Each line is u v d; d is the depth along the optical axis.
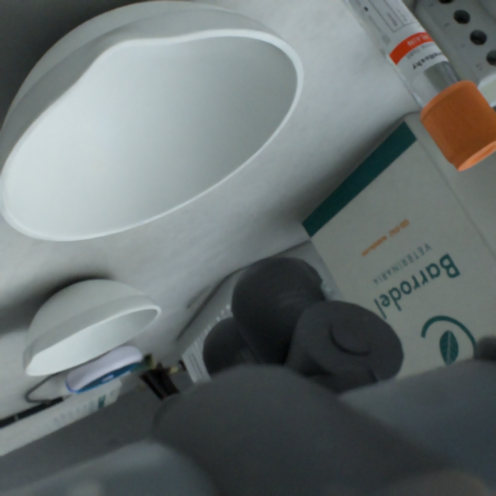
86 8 0.126
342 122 0.293
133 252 0.311
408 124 0.336
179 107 0.169
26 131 0.101
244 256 0.470
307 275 0.082
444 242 0.340
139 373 0.850
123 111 0.163
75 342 0.336
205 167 0.180
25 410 0.616
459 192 0.323
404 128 0.339
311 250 0.549
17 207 0.133
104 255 0.290
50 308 0.279
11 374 0.423
